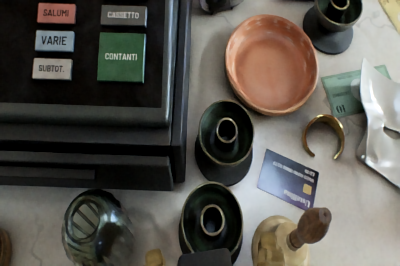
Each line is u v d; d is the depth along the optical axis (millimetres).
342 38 544
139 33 356
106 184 414
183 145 390
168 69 357
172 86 385
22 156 366
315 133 482
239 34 530
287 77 509
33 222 432
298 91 501
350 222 432
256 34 542
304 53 521
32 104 353
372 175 457
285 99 496
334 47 537
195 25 562
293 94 499
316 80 485
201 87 513
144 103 351
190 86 514
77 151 408
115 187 422
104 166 367
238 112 446
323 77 519
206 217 402
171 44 364
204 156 463
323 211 276
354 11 524
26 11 366
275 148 473
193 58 535
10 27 364
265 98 496
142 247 420
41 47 355
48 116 352
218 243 397
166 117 351
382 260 413
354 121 490
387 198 444
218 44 546
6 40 362
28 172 370
